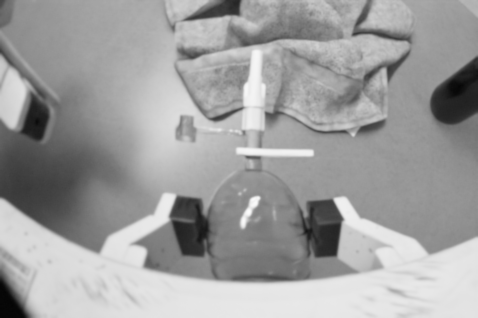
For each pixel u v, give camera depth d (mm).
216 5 274
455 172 325
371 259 70
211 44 233
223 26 247
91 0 221
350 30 328
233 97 248
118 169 169
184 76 229
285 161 248
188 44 224
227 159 225
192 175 203
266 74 243
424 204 283
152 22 253
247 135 90
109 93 195
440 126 354
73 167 140
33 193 90
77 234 108
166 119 216
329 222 77
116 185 160
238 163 228
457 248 54
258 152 86
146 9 256
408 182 290
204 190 201
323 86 264
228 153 229
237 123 247
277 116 269
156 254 51
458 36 492
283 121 269
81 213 123
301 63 265
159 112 215
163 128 210
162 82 230
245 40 263
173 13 254
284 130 264
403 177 291
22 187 80
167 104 223
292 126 270
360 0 322
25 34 141
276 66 246
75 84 175
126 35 230
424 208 280
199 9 259
